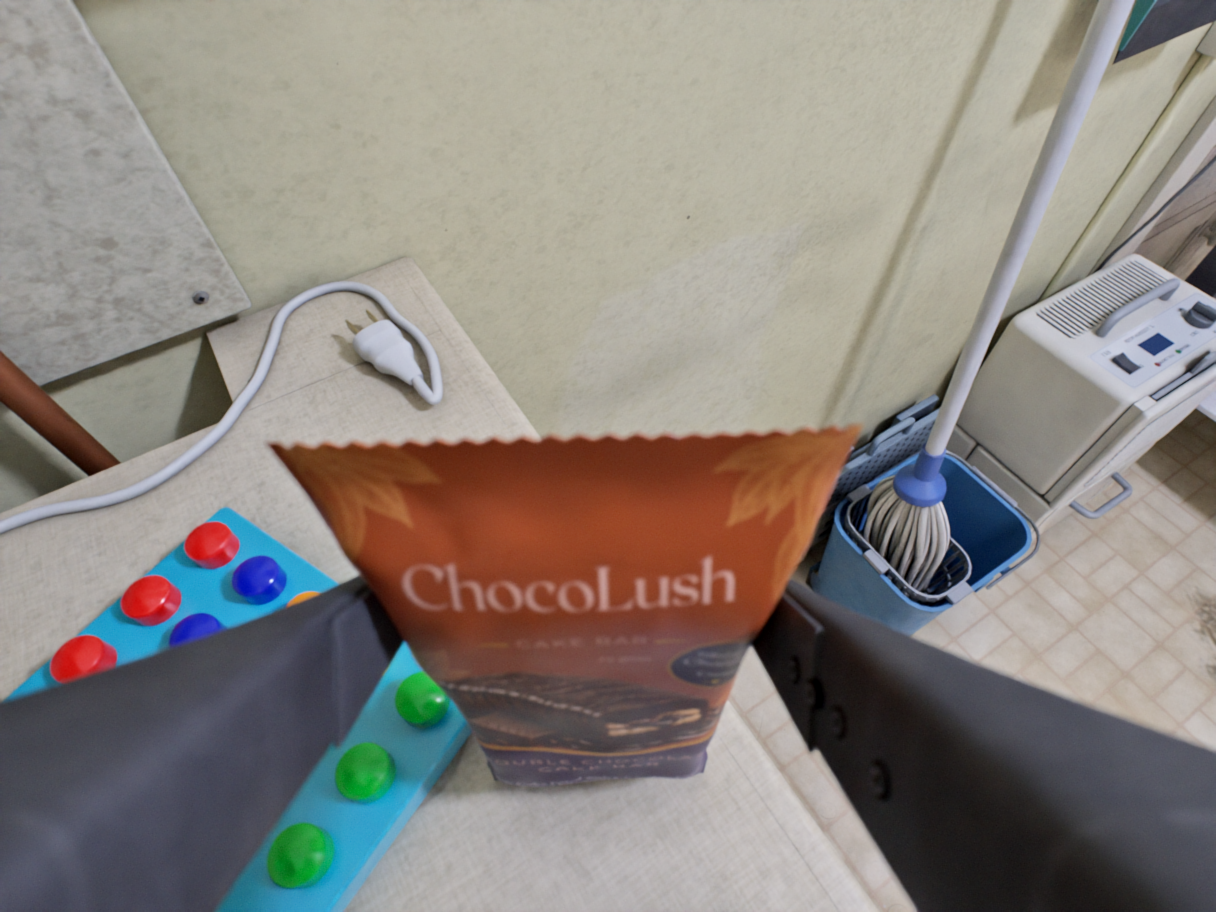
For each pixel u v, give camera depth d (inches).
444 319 15.18
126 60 11.15
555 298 20.48
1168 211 44.81
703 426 31.78
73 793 2.05
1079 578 50.12
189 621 9.84
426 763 9.17
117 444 15.96
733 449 3.47
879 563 39.65
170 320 13.98
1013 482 44.74
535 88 15.39
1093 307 39.60
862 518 44.61
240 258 14.46
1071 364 37.65
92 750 2.24
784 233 24.51
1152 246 48.59
